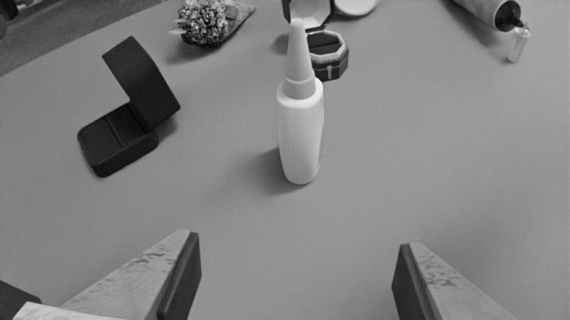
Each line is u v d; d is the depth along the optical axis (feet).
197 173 0.956
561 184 0.856
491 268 0.752
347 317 0.722
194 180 0.944
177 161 0.983
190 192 0.923
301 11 1.164
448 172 0.906
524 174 0.884
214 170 0.958
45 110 1.154
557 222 0.797
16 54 5.797
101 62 1.279
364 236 0.824
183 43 1.298
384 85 1.101
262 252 0.818
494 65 1.134
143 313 0.228
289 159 0.824
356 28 1.281
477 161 0.918
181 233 0.326
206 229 0.860
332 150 0.970
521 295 0.709
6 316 0.530
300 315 0.732
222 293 0.769
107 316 0.221
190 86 1.156
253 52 1.234
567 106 1.013
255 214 0.875
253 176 0.939
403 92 1.079
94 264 0.821
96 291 0.243
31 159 1.029
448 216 0.835
